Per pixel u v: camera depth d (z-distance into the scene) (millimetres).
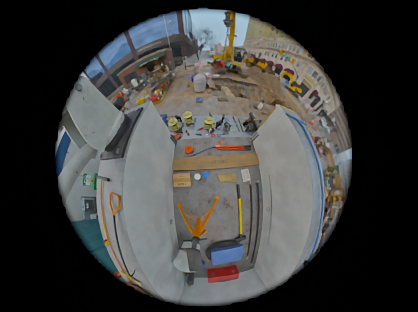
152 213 446
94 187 521
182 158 1039
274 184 677
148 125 509
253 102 2881
